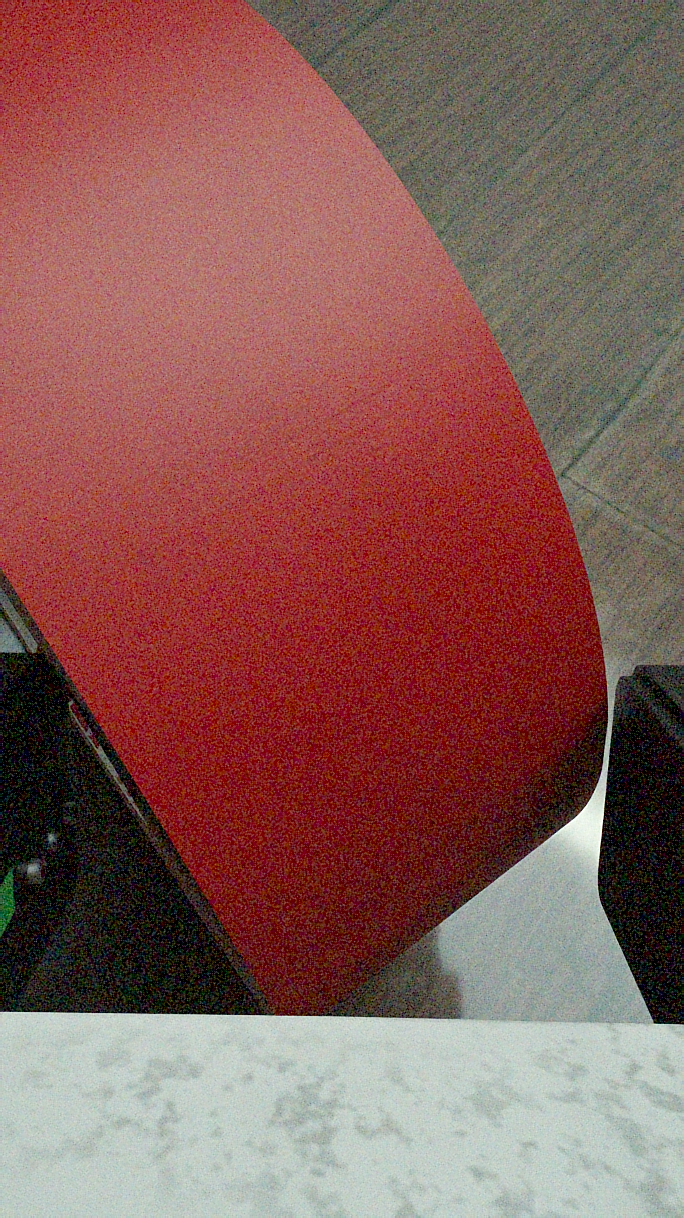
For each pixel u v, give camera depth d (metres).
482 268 0.285
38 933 0.107
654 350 0.275
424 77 0.320
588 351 0.274
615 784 0.115
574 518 0.250
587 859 0.213
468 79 0.321
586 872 0.211
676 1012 0.093
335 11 0.333
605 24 0.337
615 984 0.202
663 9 0.342
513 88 0.320
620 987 0.202
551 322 0.278
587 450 0.259
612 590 0.242
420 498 0.093
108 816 0.211
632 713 0.109
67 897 0.118
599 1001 0.200
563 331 0.277
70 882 0.119
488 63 0.325
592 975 0.202
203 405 0.085
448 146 0.307
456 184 0.300
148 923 0.202
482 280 0.283
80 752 0.217
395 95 0.316
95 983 0.197
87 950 0.199
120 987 0.197
